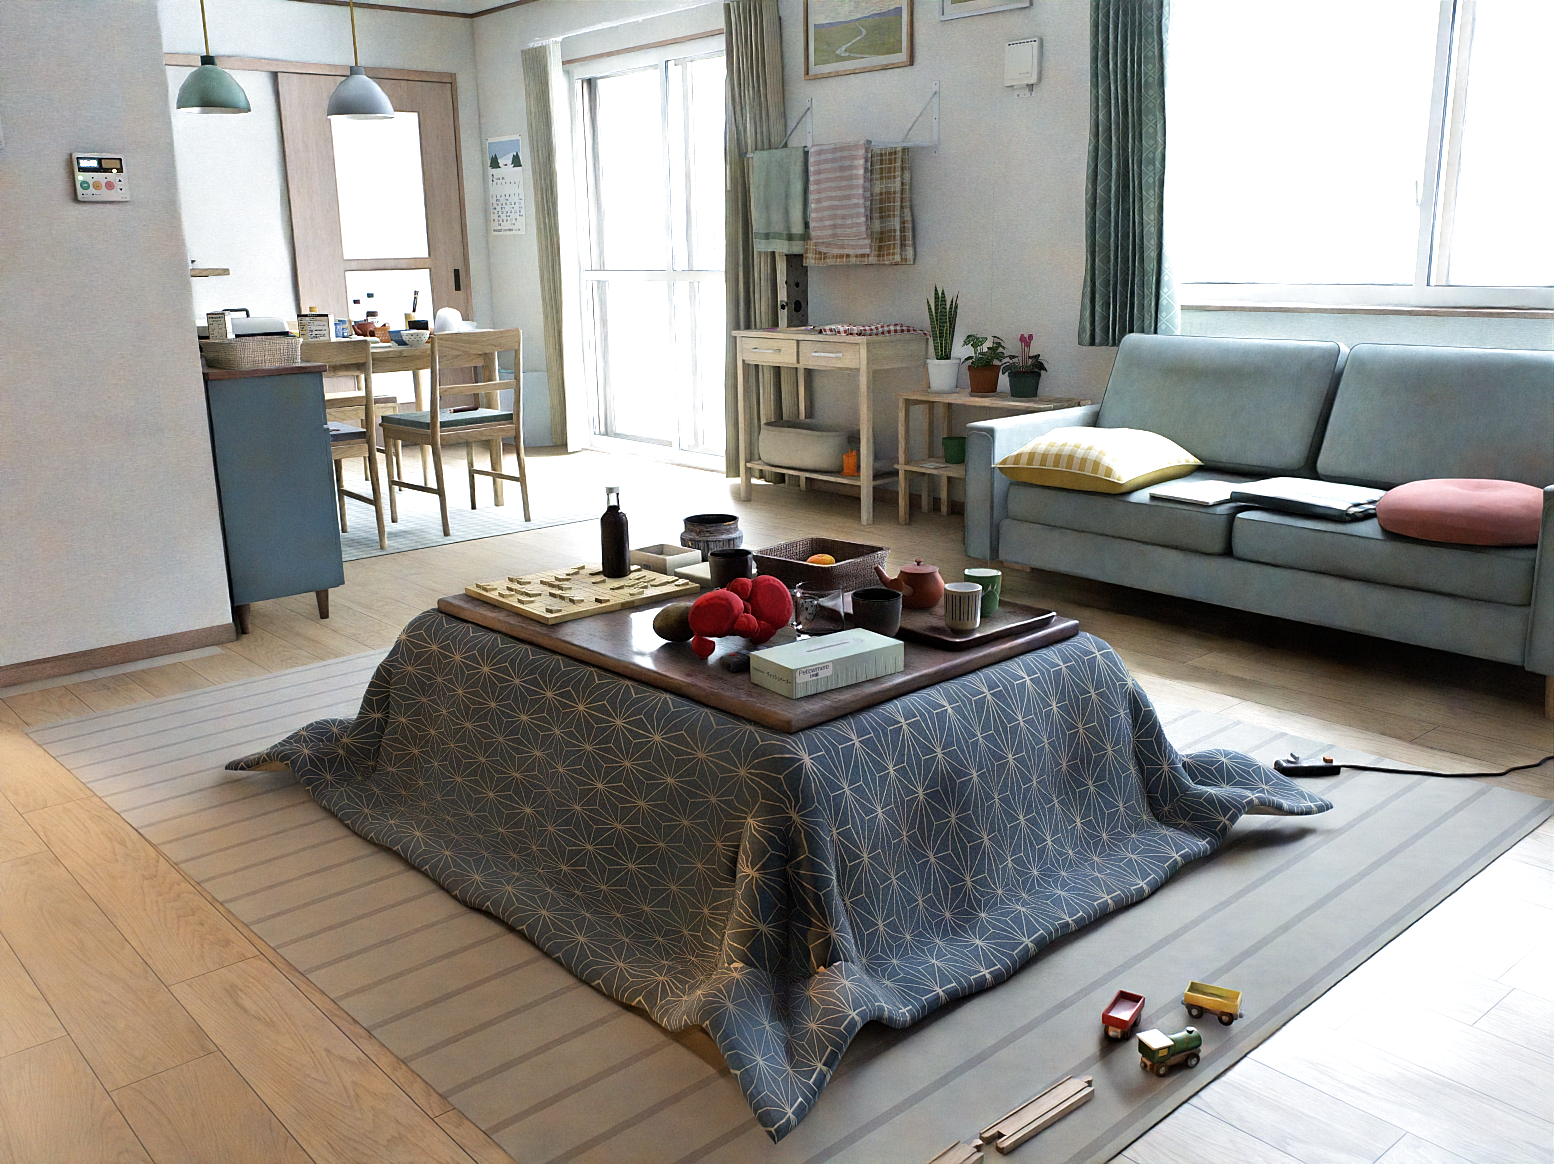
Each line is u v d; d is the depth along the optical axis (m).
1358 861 2.446
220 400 3.873
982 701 2.284
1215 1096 1.793
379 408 6.280
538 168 7.306
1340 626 3.441
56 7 3.429
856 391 5.956
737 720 2.136
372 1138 1.743
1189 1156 1.677
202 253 7.050
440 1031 1.973
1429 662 3.575
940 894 2.159
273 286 7.316
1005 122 5.106
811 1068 1.760
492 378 5.846
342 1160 1.702
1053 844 2.331
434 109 7.687
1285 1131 1.720
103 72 3.523
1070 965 2.116
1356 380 3.836
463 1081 1.853
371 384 5.023
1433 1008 1.985
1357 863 2.438
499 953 2.188
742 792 2.019
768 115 5.893
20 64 3.399
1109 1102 1.780
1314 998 2.011
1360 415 3.797
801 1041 1.815
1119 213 4.708
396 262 7.697
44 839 2.662
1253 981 2.060
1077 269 4.978
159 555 3.822
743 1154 1.693
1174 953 2.146
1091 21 4.588
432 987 2.091
